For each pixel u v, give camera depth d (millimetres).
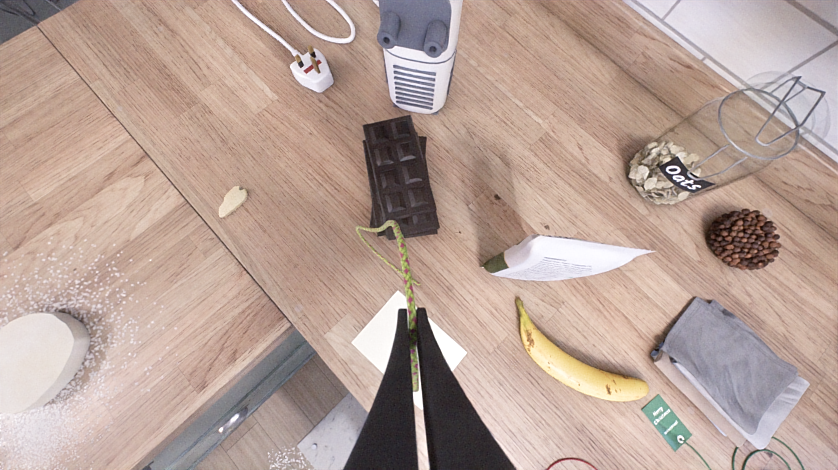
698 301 370
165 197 383
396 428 74
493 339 357
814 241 397
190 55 429
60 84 413
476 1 467
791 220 402
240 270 365
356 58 437
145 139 399
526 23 460
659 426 341
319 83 406
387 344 351
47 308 349
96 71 419
